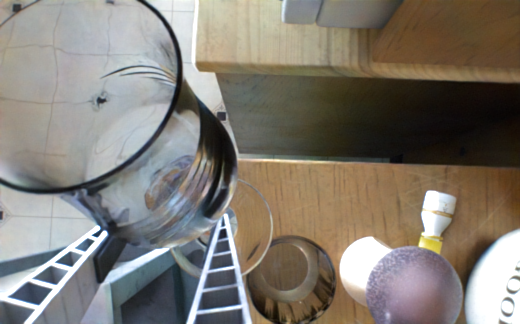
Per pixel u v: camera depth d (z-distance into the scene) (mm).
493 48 351
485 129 749
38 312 105
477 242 392
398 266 266
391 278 264
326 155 1198
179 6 1298
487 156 739
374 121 697
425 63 396
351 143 951
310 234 391
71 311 122
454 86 483
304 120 705
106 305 382
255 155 1262
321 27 402
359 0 334
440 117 651
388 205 394
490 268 342
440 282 260
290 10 357
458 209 394
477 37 330
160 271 599
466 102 553
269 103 592
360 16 362
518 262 301
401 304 259
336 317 385
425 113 627
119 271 467
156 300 981
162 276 986
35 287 119
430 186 396
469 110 597
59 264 128
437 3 278
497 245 366
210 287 125
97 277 139
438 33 326
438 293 258
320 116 669
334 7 347
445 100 547
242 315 108
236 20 402
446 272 264
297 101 576
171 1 1299
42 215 1244
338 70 404
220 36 401
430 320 257
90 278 135
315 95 542
